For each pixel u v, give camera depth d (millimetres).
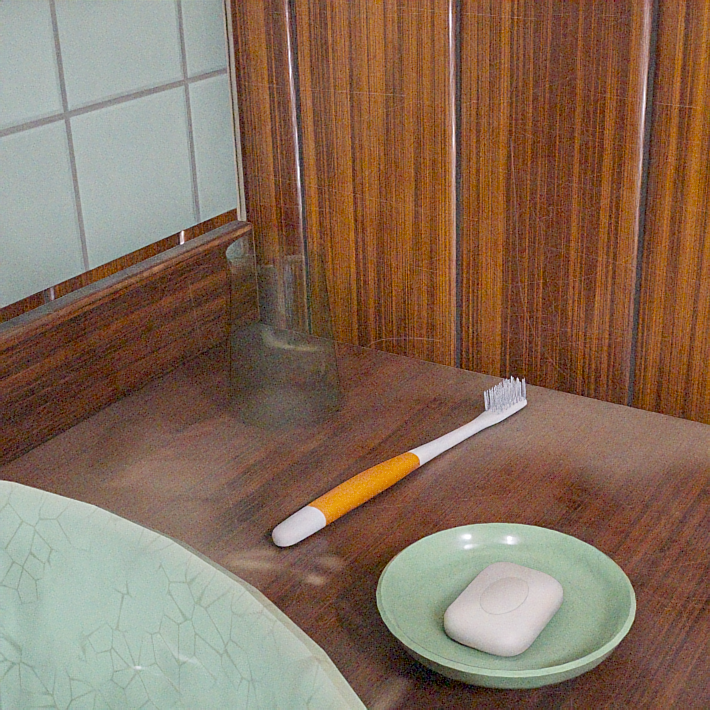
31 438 612
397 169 699
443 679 438
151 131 687
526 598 448
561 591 457
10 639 330
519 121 644
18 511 323
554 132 635
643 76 597
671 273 627
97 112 647
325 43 694
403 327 740
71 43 621
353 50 685
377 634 464
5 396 590
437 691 432
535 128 640
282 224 763
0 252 608
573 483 566
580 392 686
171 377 695
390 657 451
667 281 630
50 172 626
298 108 726
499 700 426
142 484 579
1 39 581
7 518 325
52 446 619
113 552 306
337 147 717
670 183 609
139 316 665
